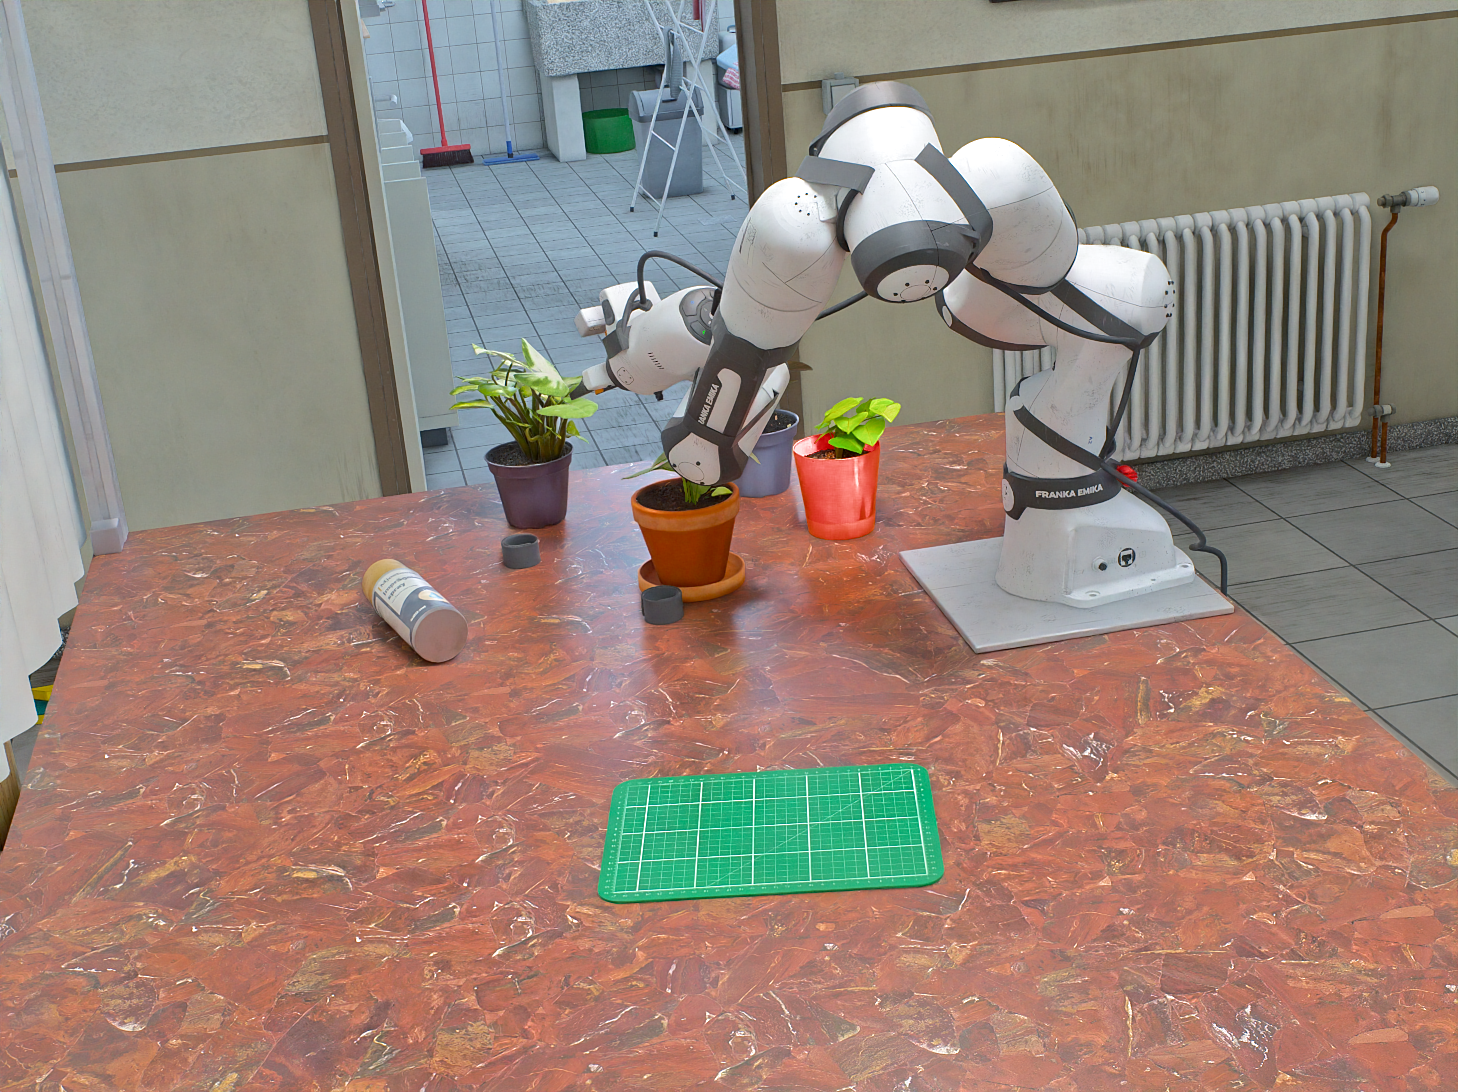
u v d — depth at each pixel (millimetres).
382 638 2225
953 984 1499
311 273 4300
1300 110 4686
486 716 2010
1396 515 4644
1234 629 2068
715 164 9823
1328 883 1591
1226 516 4724
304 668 2162
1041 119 4550
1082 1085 1371
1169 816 1712
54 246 2452
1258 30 4592
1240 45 4595
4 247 2330
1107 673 1991
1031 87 4518
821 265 1856
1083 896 1601
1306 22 4612
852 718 1940
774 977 1526
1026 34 4472
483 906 1660
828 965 1536
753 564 2350
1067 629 2079
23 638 2194
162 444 4358
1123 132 4606
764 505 2542
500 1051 1463
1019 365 4688
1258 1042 1402
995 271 1918
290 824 1824
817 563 2337
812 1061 1421
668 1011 1494
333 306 4336
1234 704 1904
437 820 1809
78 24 4021
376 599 2227
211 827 1831
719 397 2012
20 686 2055
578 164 10138
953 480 2576
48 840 1831
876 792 1788
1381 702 3744
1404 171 4802
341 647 2209
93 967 1617
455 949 1600
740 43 4438
